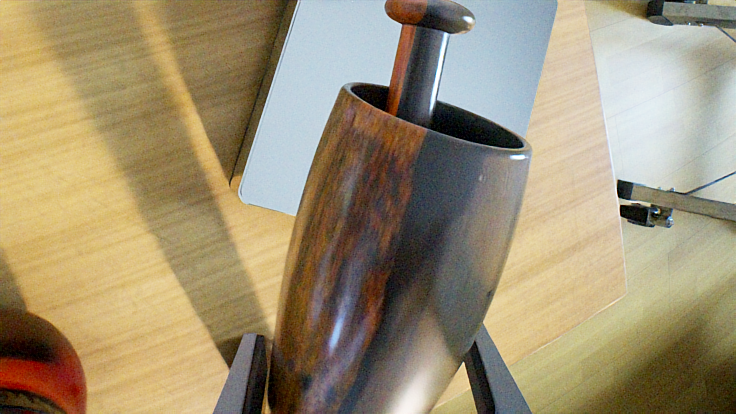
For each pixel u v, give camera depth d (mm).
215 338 274
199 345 272
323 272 134
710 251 1518
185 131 272
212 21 278
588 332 1339
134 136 264
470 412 1214
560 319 350
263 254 284
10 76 247
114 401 257
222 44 280
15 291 244
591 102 362
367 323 128
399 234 126
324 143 144
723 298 1550
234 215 279
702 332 1515
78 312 253
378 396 130
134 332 261
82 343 253
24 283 246
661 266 1436
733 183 1556
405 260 126
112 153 261
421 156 127
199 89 275
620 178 1380
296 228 146
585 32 361
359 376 129
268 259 285
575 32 359
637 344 1407
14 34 248
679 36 1469
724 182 1538
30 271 247
